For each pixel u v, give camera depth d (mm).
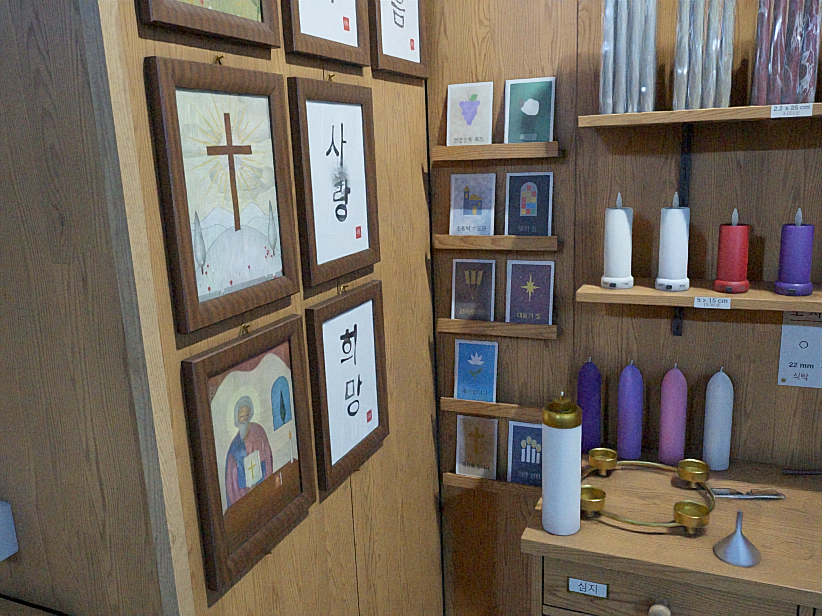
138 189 757
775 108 1111
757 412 1397
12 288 845
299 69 1046
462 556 1747
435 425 1672
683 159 1336
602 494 1242
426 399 1607
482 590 1746
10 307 854
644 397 1479
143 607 883
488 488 1609
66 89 742
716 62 1182
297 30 1003
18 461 915
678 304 1235
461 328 1545
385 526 1427
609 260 1308
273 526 1015
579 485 1173
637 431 1438
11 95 775
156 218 789
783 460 1398
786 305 1168
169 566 841
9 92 775
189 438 860
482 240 1480
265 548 1026
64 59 734
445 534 1752
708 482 1340
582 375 1455
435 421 1670
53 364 847
